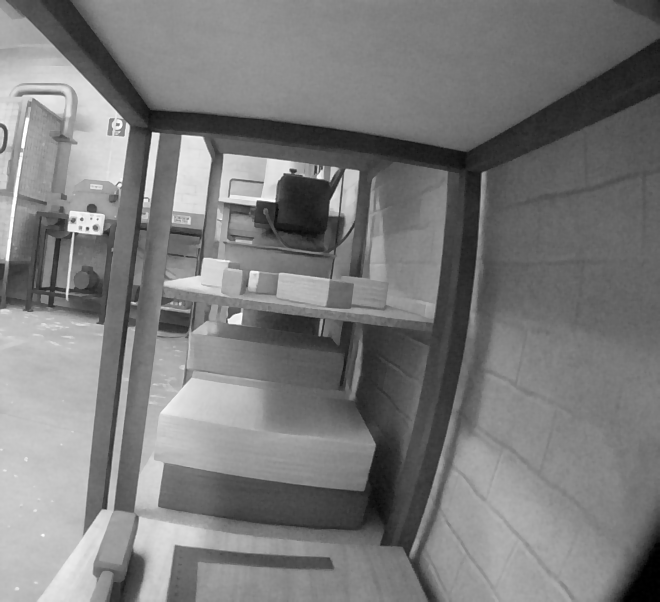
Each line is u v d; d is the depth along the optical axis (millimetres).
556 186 496
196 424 932
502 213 661
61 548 919
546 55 336
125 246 799
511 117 507
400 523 721
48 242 4936
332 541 831
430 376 788
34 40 4888
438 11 336
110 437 800
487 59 388
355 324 1628
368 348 1470
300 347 1315
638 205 322
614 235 365
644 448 261
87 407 1920
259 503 908
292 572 639
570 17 264
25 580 782
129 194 799
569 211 462
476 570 502
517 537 434
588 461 345
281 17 418
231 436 916
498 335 631
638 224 322
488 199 719
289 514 897
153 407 2039
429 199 1045
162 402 2128
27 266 4706
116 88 610
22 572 806
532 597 351
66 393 2064
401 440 992
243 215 2363
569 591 293
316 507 889
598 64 307
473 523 562
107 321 802
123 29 496
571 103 380
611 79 301
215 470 921
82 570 605
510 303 606
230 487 919
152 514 910
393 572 622
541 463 436
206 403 1053
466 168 697
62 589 552
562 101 398
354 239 1667
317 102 638
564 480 378
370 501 1010
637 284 318
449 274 785
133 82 671
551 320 484
